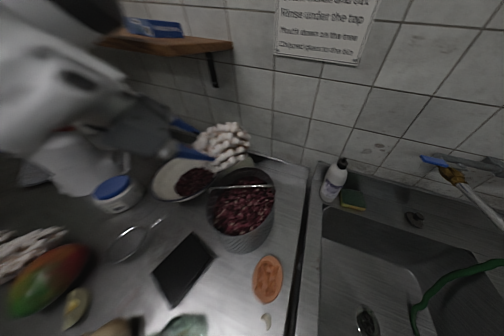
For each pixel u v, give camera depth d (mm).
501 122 340
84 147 476
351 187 588
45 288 294
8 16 119
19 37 117
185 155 202
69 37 174
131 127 151
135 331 297
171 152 180
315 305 335
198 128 694
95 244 403
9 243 344
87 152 484
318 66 385
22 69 114
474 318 414
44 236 358
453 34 283
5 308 306
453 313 463
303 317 319
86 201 492
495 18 257
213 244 426
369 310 525
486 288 404
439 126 383
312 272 381
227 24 392
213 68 475
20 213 447
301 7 322
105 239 414
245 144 279
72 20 168
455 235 488
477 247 464
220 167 269
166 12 421
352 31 320
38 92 101
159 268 356
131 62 575
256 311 331
